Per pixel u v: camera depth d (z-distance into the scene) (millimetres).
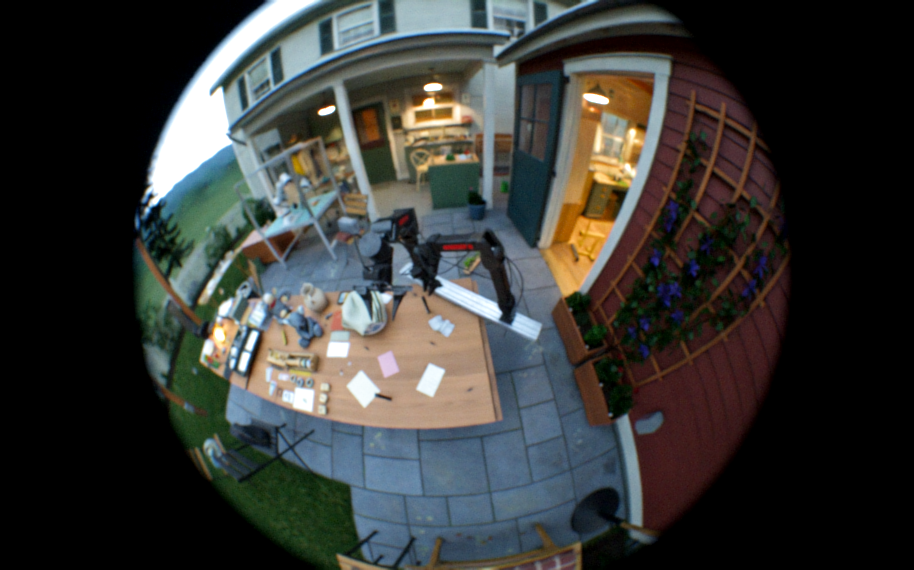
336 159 3516
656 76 274
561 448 896
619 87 1514
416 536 426
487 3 1283
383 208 3340
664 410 511
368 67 1274
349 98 2667
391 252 491
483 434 1053
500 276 662
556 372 1325
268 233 1795
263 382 593
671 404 475
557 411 1109
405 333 870
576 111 1125
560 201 1849
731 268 246
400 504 636
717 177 239
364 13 1137
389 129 3422
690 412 320
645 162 641
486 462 902
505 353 1485
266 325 852
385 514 547
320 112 2026
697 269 426
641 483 357
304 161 2806
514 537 404
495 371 1386
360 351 799
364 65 1238
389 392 674
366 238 424
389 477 792
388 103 2992
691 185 389
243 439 309
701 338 398
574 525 359
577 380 1211
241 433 326
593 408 954
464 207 3152
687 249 505
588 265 2121
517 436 1019
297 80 960
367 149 3799
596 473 668
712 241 320
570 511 485
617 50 376
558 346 1479
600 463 719
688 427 283
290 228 1845
